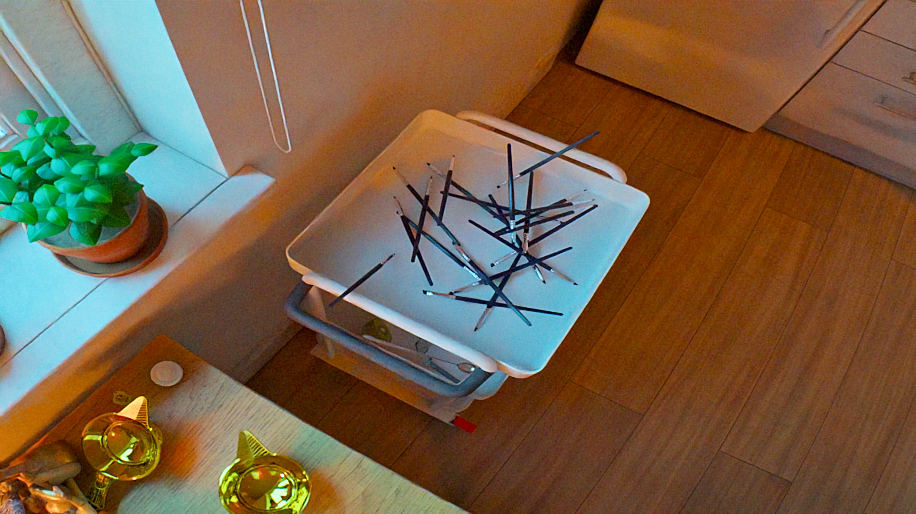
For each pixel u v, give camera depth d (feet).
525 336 2.628
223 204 2.437
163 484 2.203
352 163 3.623
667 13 5.473
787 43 5.003
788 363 4.549
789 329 4.743
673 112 6.315
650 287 5.061
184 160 2.577
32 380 1.964
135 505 2.143
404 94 3.617
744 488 3.917
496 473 4.107
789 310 4.856
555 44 6.378
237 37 2.007
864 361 4.505
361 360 4.451
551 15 5.482
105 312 2.137
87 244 1.897
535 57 6.013
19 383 1.955
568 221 2.880
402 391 4.301
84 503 1.987
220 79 2.072
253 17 2.011
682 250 5.281
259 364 4.564
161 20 1.686
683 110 6.331
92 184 1.793
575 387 4.522
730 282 5.058
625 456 4.146
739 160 5.900
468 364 3.469
